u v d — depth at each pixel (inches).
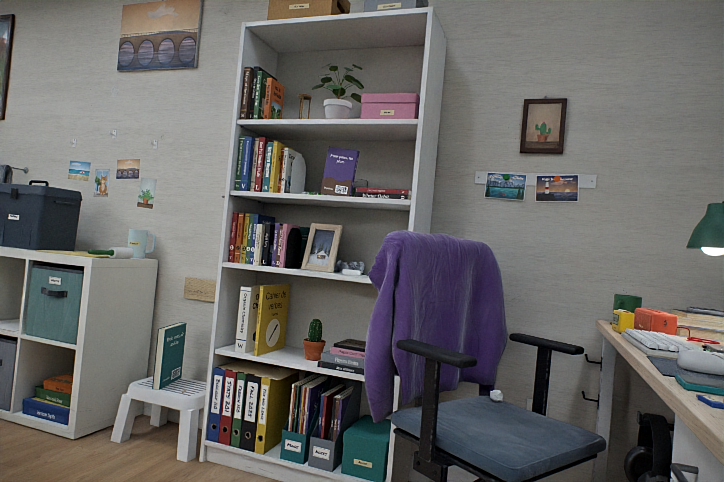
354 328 82.73
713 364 35.15
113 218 102.59
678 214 68.47
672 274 68.34
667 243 68.73
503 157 76.78
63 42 110.07
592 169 72.43
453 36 80.42
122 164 102.49
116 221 102.28
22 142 112.81
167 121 99.16
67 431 82.79
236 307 84.15
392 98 73.00
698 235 53.01
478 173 77.71
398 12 71.53
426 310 60.71
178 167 97.66
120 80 103.88
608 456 69.82
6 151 114.44
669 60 69.80
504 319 67.83
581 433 54.66
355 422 76.19
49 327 85.82
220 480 73.35
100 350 85.98
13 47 115.45
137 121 101.77
